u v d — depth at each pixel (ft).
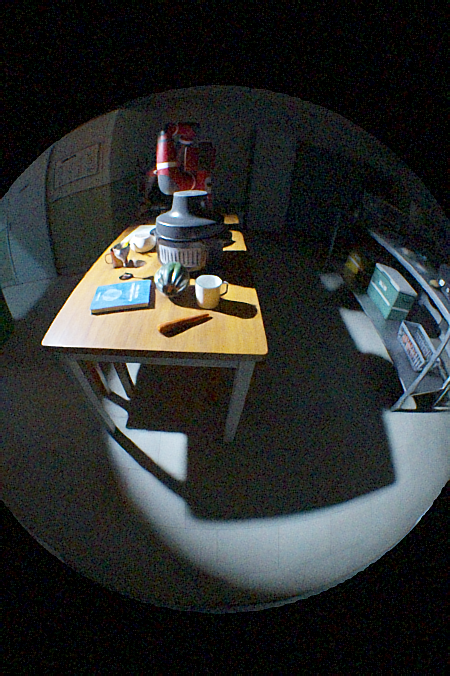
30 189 4.333
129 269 3.215
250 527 2.982
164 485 3.432
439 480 2.592
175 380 4.910
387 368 5.439
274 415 4.478
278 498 3.348
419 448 3.665
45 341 2.178
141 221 4.882
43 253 6.857
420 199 6.377
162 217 2.721
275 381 5.032
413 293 4.976
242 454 3.919
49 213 5.696
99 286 2.780
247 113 6.782
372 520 2.709
